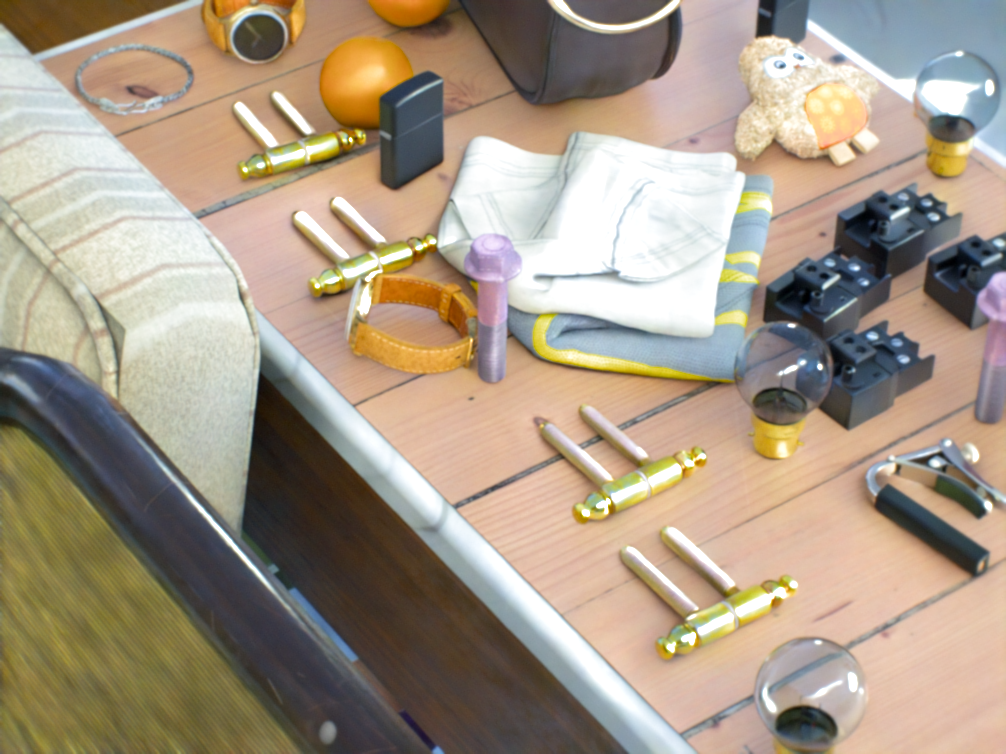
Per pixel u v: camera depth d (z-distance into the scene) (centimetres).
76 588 86.2
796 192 139.3
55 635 87.8
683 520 120.0
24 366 86.2
